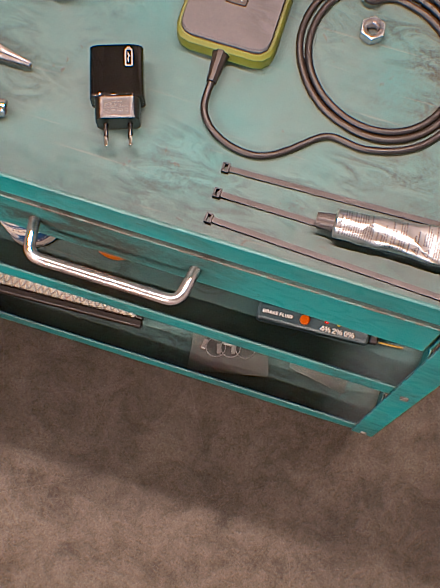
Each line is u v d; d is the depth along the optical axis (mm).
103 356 1643
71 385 1633
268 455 1609
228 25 849
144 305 1176
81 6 879
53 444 1612
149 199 842
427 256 813
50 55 870
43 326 1482
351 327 904
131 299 1177
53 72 866
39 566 1572
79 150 851
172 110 859
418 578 1569
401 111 859
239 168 848
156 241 841
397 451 1610
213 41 850
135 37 873
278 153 845
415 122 857
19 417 1622
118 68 837
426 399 1628
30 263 1187
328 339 1167
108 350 1509
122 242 870
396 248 814
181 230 793
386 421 1320
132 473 1602
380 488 1598
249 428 1618
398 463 1606
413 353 1164
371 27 876
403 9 879
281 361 1511
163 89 863
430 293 822
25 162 849
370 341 1153
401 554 1576
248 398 1628
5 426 1618
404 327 847
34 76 865
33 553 1576
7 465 1605
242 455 1609
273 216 839
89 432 1616
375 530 1584
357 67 868
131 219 806
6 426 1618
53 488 1597
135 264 1186
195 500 1593
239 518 1587
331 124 856
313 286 826
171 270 910
